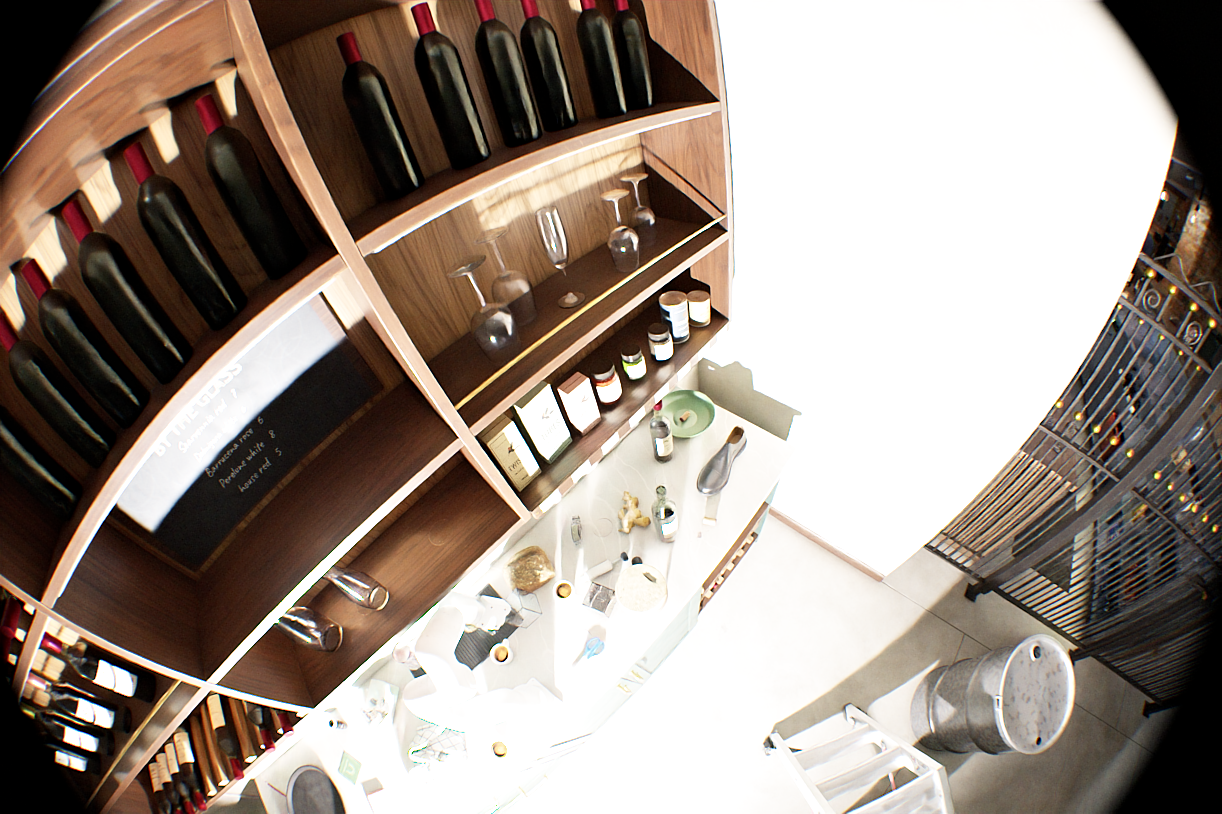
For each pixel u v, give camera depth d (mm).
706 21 530
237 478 535
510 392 661
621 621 1066
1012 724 543
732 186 1025
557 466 912
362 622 715
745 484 1281
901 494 1251
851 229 840
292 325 531
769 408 1584
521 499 870
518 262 845
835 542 1789
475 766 811
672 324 1069
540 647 1052
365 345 668
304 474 644
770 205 980
